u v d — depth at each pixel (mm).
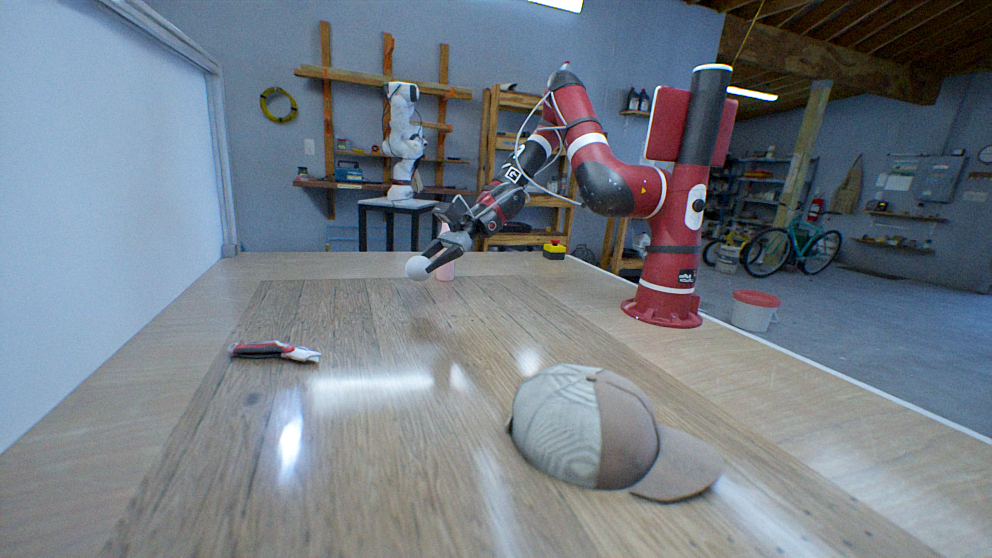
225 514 391
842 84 4914
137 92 770
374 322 873
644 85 3925
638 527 414
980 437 632
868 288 4977
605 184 948
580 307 1084
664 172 1000
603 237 4294
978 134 5200
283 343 701
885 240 6117
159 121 862
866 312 3937
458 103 3373
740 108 7609
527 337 860
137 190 759
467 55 3286
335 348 743
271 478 438
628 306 1074
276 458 467
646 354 826
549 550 381
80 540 356
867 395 730
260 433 506
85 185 603
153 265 815
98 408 529
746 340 946
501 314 982
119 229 693
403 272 1281
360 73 2908
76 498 397
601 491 457
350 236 3391
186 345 712
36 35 513
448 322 906
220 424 516
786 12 4149
